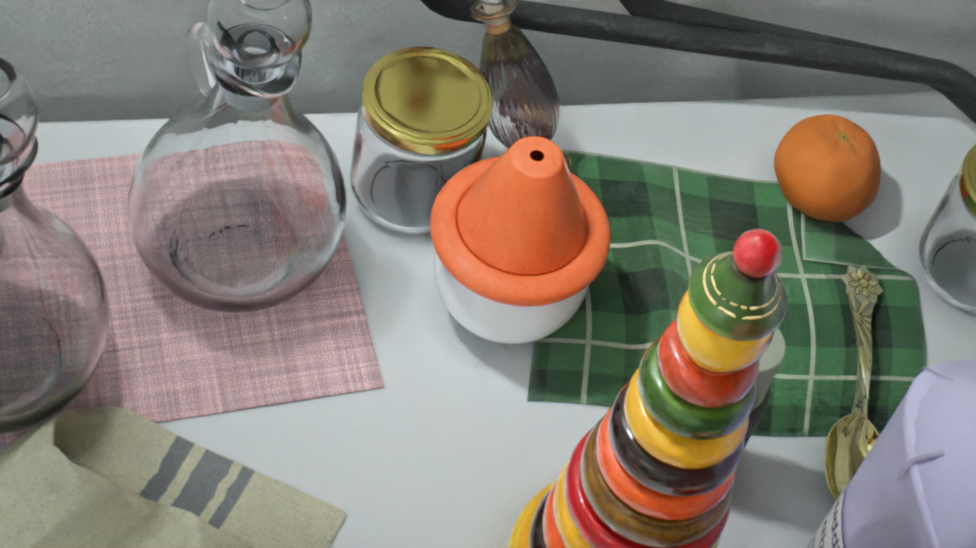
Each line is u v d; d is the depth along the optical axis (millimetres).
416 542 764
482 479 794
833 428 838
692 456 634
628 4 948
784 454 836
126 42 972
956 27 1129
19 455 720
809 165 921
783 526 806
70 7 942
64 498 709
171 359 807
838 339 894
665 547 671
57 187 867
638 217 923
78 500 710
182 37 979
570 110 979
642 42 951
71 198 863
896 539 659
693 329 599
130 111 1017
